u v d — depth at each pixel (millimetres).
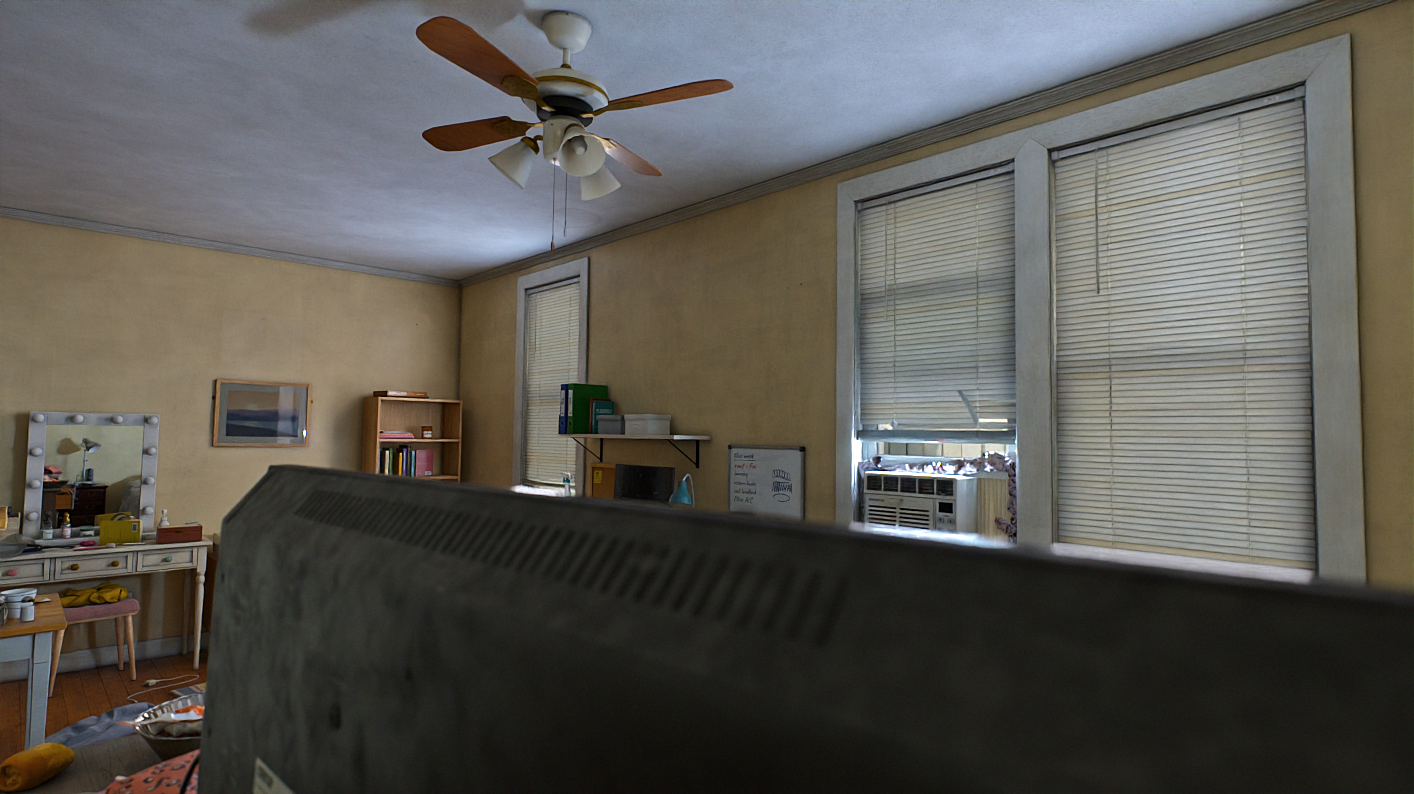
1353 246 1974
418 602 423
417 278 5724
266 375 5003
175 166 3431
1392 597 178
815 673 248
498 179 3542
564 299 4890
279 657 566
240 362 4900
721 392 3732
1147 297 2364
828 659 249
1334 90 2018
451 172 3456
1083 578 221
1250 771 170
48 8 2152
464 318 5918
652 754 279
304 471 690
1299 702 173
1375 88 1971
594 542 366
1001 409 2697
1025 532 2571
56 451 4200
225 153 3259
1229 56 2213
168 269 4645
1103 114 2446
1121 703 193
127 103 2772
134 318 4521
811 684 246
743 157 3219
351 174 3502
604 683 304
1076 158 2544
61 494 4209
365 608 468
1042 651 213
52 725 3496
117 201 3976
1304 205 2087
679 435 3624
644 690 288
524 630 351
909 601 248
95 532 4301
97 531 4308
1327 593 185
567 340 4841
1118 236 2435
